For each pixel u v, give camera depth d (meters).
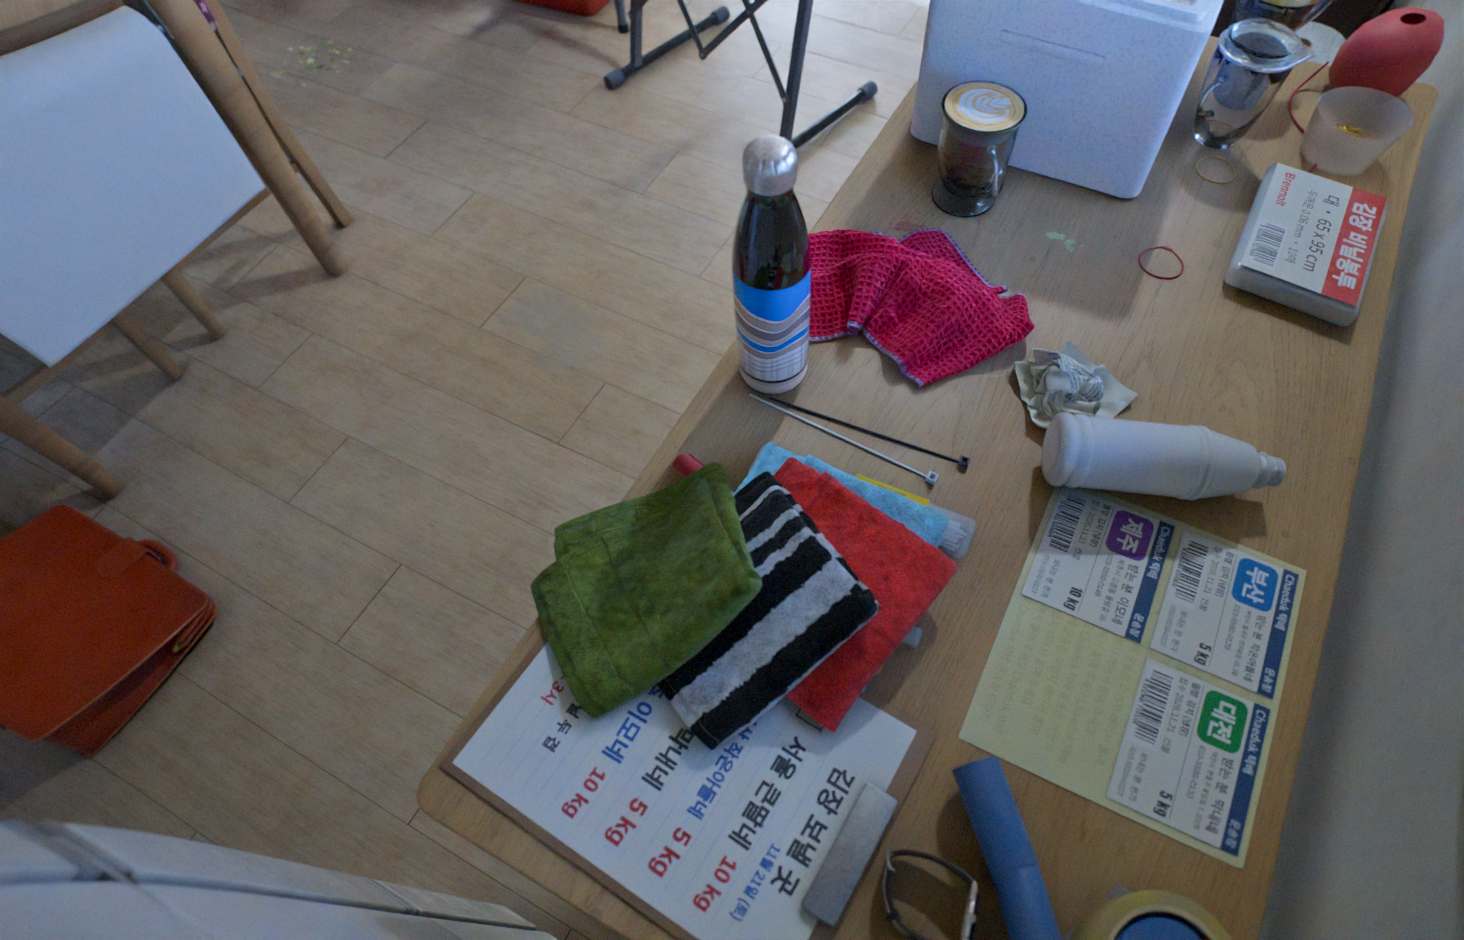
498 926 0.994
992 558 0.724
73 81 1.237
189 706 1.422
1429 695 0.544
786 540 0.658
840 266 0.864
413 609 1.507
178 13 1.388
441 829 1.316
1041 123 0.915
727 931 0.581
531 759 0.643
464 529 1.588
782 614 0.640
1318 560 0.717
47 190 1.256
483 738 0.652
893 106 2.207
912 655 0.681
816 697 0.640
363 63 2.369
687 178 2.081
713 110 2.215
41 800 1.350
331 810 1.332
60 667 1.357
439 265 1.945
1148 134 0.869
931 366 0.824
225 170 1.478
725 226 1.993
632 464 1.655
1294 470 0.763
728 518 0.685
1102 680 0.667
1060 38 0.830
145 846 0.493
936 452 0.781
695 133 2.168
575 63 2.335
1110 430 0.707
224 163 1.470
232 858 0.576
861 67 2.297
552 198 2.053
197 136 1.407
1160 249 0.908
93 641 1.389
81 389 1.784
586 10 2.430
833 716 0.635
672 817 0.619
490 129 2.195
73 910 0.373
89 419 1.742
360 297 1.899
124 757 1.379
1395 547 0.675
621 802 0.625
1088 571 0.715
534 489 1.630
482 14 2.479
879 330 0.843
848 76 2.277
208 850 0.560
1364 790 0.568
